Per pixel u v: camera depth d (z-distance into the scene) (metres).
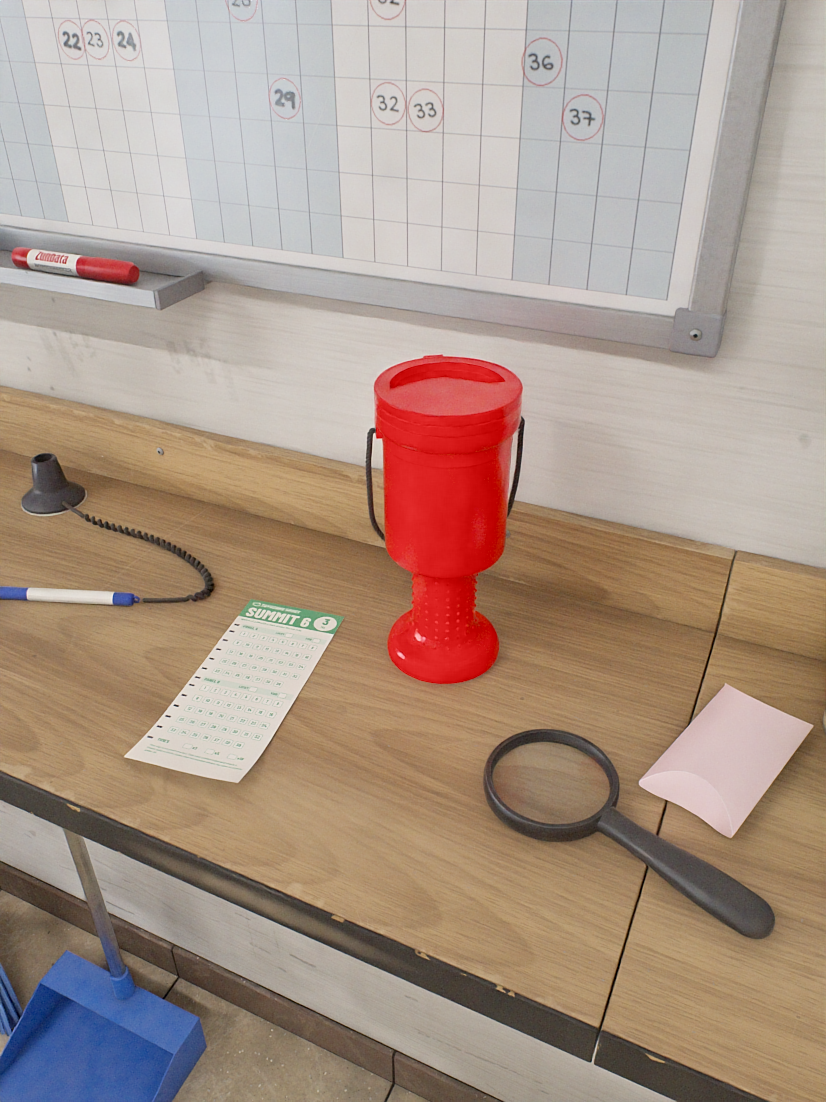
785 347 0.585
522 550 0.737
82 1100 1.338
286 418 0.796
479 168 0.594
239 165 0.669
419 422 0.534
